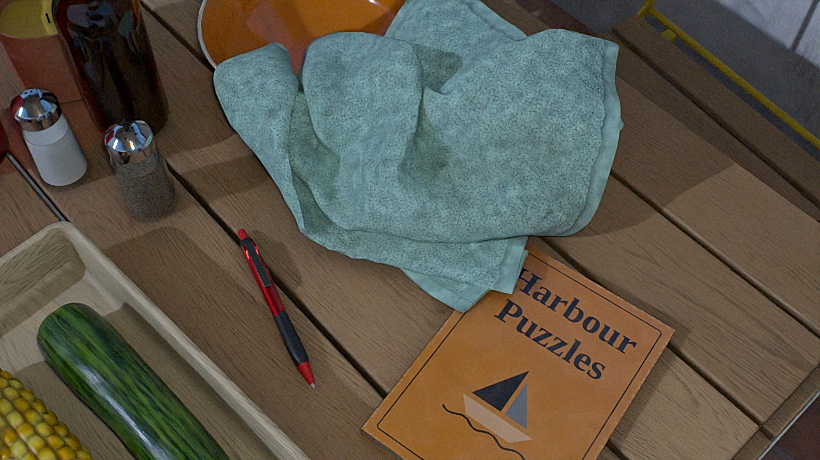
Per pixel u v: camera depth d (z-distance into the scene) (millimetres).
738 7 1561
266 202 698
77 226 681
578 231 691
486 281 634
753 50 1589
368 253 658
